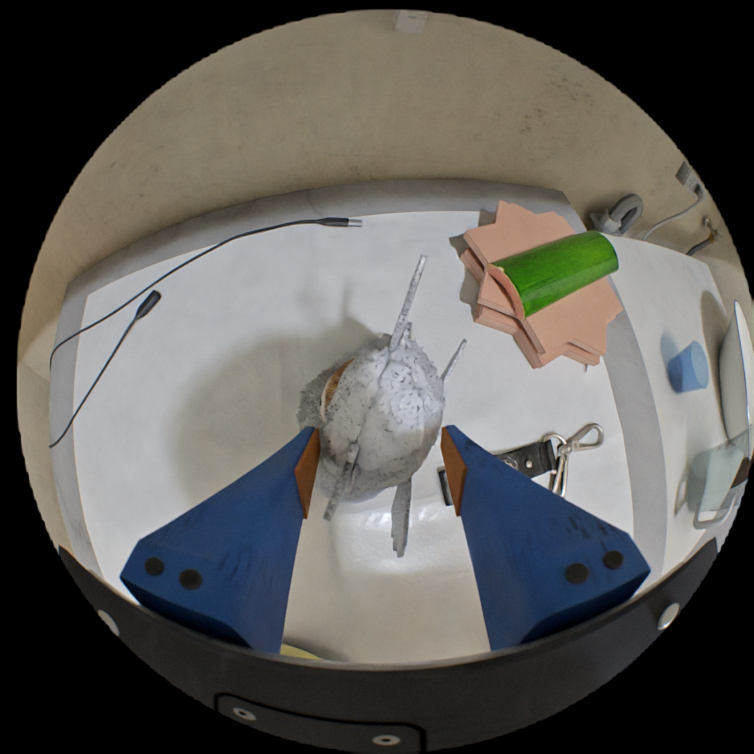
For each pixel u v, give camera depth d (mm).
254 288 257
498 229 252
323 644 186
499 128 251
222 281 256
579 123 221
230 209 280
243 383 235
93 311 237
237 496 63
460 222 295
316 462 103
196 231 271
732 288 349
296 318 249
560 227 265
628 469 245
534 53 119
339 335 252
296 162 267
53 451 189
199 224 273
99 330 233
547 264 224
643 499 238
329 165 282
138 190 209
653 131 156
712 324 371
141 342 235
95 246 238
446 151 286
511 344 264
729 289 370
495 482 70
